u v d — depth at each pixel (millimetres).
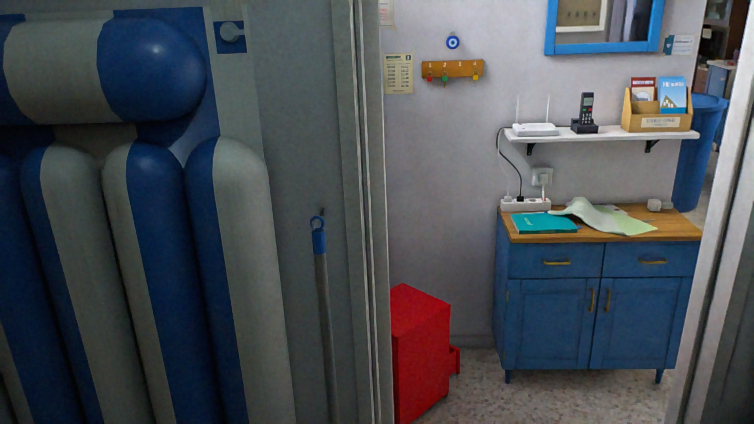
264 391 1062
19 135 962
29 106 870
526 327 2454
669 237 2229
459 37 2312
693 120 4071
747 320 1140
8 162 968
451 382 2659
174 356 1034
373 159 1187
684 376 1277
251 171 927
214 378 1110
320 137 1030
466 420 2426
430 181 2564
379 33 1091
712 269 1158
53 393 1096
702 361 1222
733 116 1089
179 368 1046
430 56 2347
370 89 1130
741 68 1060
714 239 1141
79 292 991
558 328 2448
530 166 2514
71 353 1051
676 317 2396
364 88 1052
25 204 949
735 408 1228
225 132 943
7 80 845
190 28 883
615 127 2386
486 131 2461
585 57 2319
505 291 2417
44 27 855
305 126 1024
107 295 1018
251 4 945
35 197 927
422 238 2680
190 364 1053
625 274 2326
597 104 2392
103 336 1034
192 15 876
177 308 1007
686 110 2291
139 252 955
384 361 1394
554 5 2226
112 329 1040
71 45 835
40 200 928
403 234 2676
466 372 2722
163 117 898
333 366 1147
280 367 1074
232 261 953
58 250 961
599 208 2511
